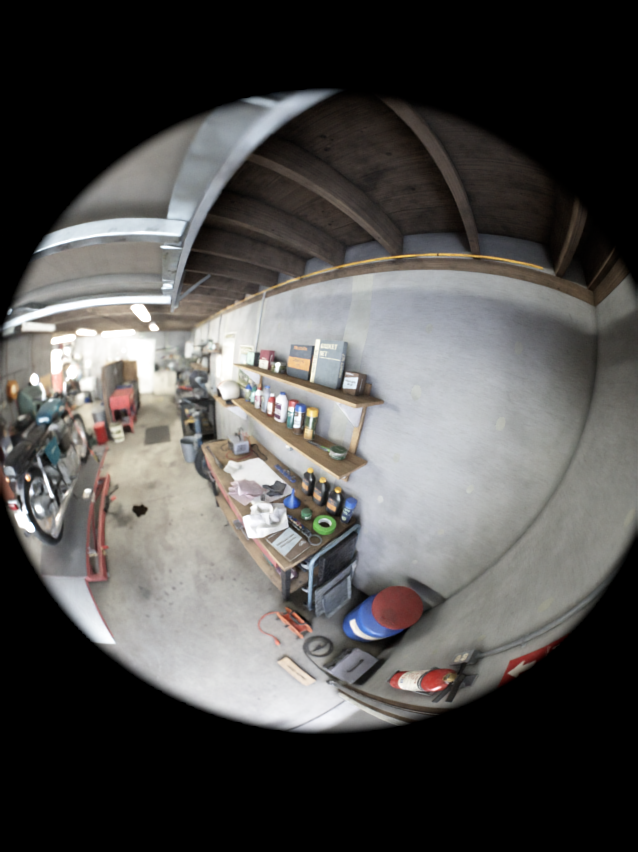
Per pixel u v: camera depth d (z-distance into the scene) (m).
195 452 2.599
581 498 0.173
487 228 0.349
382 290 0.844
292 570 1.152
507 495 0.529
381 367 0.925
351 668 0.325
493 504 0.573
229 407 1.831
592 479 0.151
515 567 0.324
